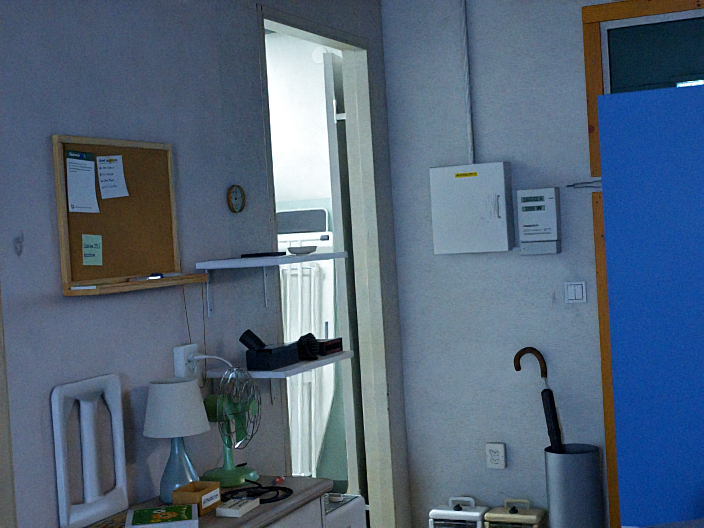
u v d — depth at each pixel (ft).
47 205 8.467
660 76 13.281
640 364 6.822
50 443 8.380
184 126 10.250
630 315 6.833
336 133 14.522
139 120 9.608
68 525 8.412
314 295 17.743
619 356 6.876
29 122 8.323
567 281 13.857
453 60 14.322
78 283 8.680
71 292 8.543
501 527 13.646
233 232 10.970
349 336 14.603
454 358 14.524
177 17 10.223
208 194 10.578
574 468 13.157
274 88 18.235
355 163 14.361
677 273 6.697
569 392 13.919
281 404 11.711
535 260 14.012
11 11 8.197
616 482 13.687
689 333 6.684
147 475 9.487
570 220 13.803
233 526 8.346
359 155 14.332
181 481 9.169
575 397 13.891
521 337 14.138
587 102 13.596
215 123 10.751
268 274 11.582
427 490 14.776
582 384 13.846
